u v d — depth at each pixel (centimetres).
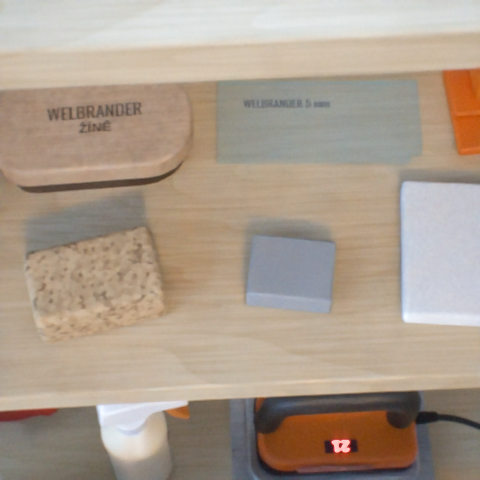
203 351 65.7
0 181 71.1
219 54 36.9
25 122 69.3
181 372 65.1
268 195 70.5
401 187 70.6
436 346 65.7
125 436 96.9
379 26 36.6
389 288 67.4
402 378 64.9
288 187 70.7
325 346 65.8
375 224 69.4
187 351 65.7
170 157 68.3
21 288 67.7
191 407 111.2
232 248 68.8
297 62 37.5
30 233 69.4
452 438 109.6
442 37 36.7
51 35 36.5
